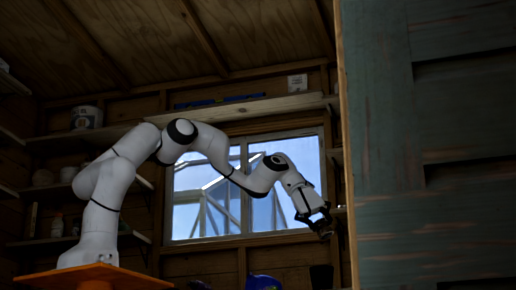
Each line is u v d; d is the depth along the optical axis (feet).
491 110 2.450
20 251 11.424
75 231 11.203
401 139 2.502
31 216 11.389
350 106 2.606
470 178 2.393
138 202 11.740
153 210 11.605
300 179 8.990
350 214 2.584
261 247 10.811
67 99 12.773
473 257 2.282
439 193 2.391
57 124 12.810
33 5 10.582
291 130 11.395
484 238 2.295
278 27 10.983
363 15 2.735
